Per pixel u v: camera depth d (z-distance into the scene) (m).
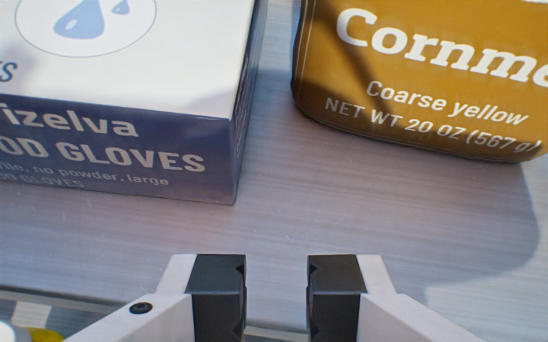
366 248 0.167
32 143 0.137
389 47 0.139
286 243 0.165
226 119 0.119
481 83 0.145
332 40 0.144
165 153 0.137
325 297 0.081
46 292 0.152
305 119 0.193
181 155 0.137
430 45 0.135
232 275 0.086
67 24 0.129
